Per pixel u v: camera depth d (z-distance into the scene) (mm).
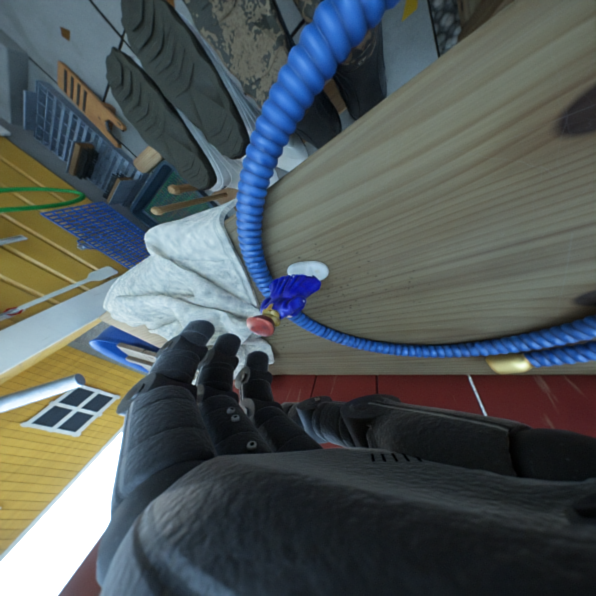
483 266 130
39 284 829
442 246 126
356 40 70
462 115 82
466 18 467
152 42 358
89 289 947
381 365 276
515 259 122
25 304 763
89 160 964
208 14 311
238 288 205
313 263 154
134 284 256
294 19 560
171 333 298
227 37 325
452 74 74
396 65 582
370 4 62
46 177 960
